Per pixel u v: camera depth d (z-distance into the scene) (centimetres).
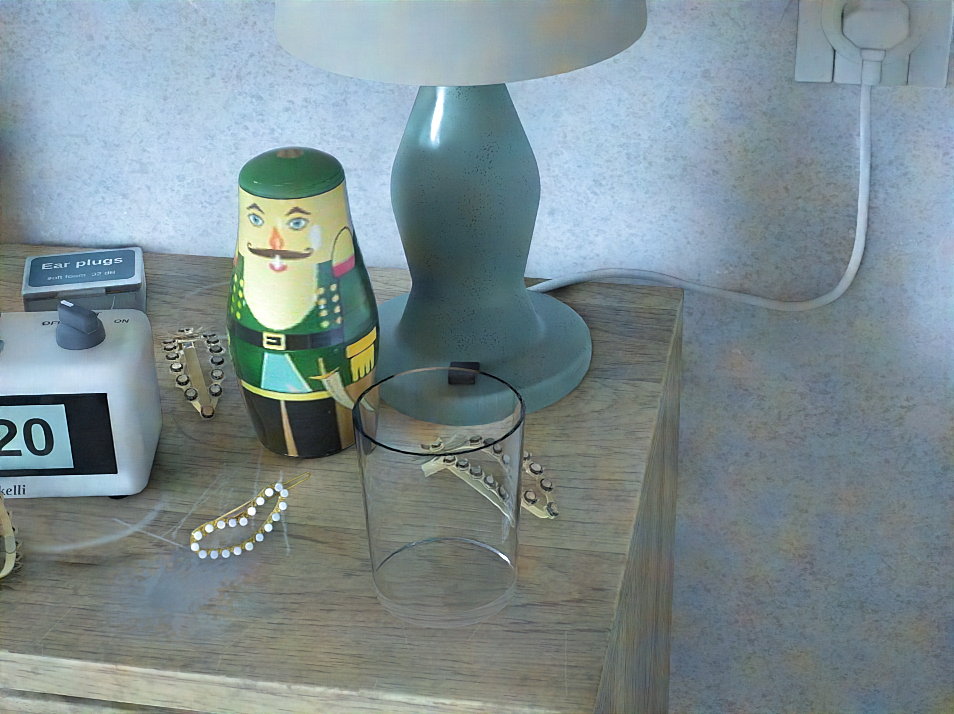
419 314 99.6
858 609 122.6
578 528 88.6
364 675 79.2
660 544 106.9
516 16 84.4
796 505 119.6
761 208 109.9
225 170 115.6
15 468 89.6
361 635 81.7
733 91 106.7
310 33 87.6
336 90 111.4
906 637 123.0
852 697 126.2
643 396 99.5
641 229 112.1
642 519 93.2
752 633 125.2
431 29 84.3
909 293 110.8
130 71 113.4
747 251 111.5
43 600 84.4
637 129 109.0
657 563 105.7
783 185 108.9
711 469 119.5
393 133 112.1
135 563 86.8
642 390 100.0
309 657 80.4
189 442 96.3
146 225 118.6
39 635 82.1
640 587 95.1
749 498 120.0
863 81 102.1
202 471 93.8
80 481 90.3
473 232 95.0
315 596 84.3
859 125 106.2
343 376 91.6
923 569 120.1
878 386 114.2
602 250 113.3
